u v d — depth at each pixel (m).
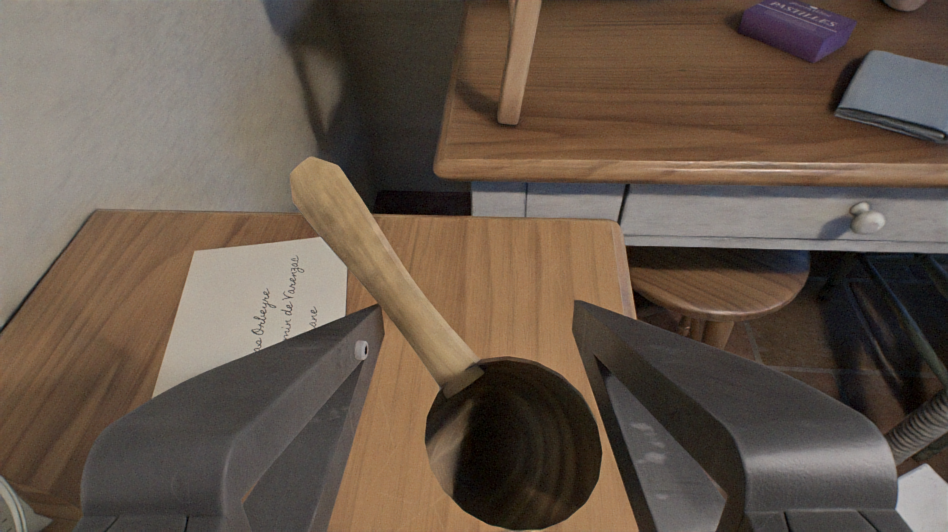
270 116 0.793
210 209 0.644
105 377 0.332
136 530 0.069
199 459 0.070
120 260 0.398
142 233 0.416
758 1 0.640
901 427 0.886
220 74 0.657
